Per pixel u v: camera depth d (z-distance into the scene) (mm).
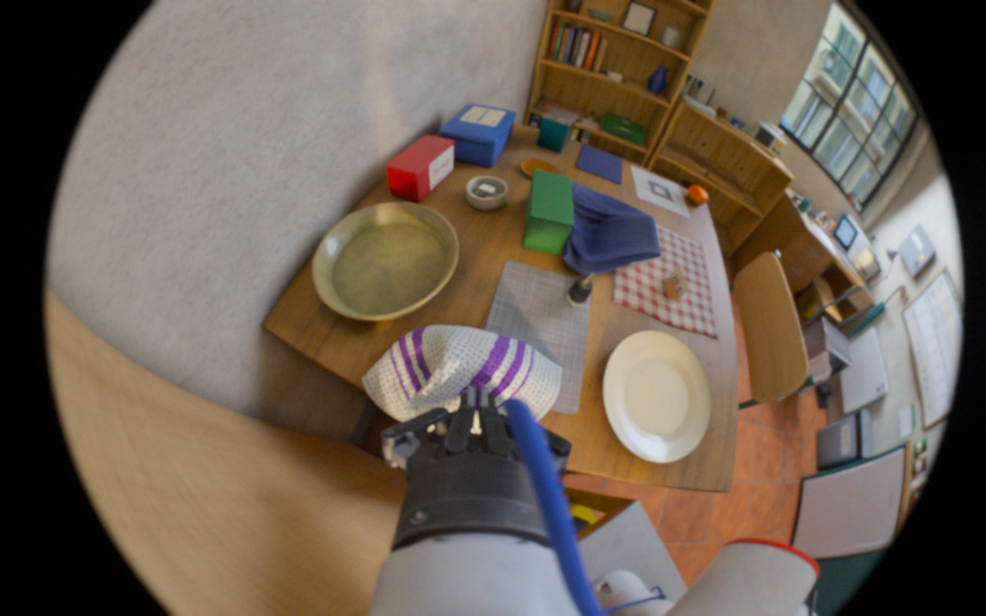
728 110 1155
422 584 51
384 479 507
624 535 402
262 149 239
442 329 332
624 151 1733
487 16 554
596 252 451
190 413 160
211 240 213
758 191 1420
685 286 432
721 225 1816
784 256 1187
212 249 219
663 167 1701
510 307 414
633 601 242
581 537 410
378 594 50
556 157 663
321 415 584
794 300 1707
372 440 901
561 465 166
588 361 386
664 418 345
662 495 889
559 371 364
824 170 1036
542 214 422
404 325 378
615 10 957
